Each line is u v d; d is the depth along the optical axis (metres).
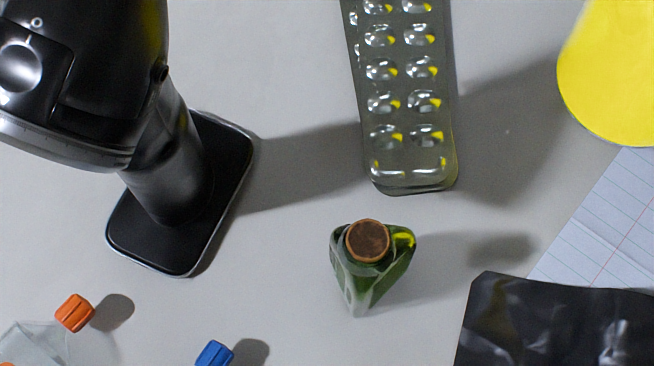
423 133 0.393
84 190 0.396
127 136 0.226
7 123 0.210
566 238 0.389
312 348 0.378
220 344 0.358
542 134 0.402
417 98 0.397
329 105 0.406
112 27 0.213
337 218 0.392
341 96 0.407
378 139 0.393
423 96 0.397
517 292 0.380
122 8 0.215
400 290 0.384
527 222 0.391
